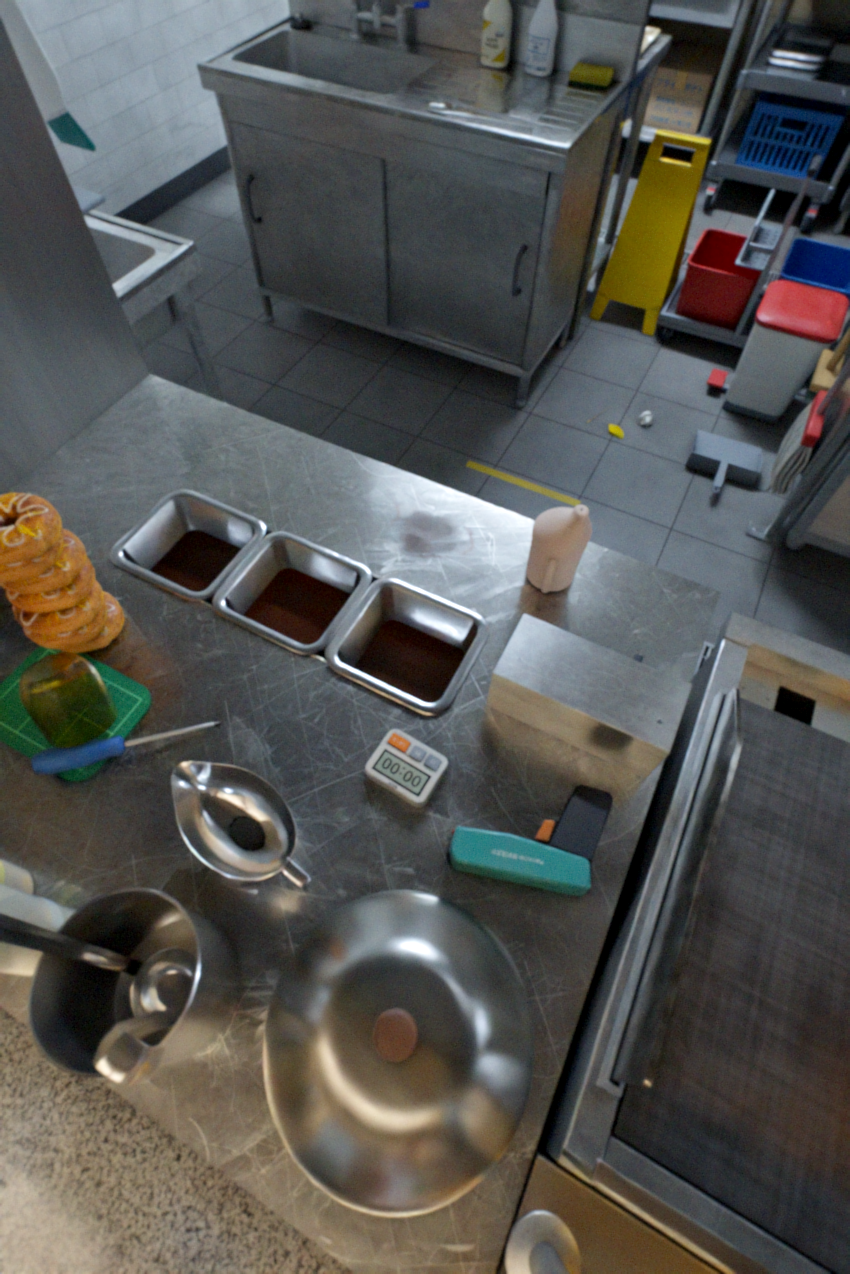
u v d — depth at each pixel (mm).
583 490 2061
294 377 2365
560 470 2110
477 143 1668
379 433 2202
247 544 890
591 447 2170
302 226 2140
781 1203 510
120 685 772
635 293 2449
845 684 766
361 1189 479
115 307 990
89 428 1025
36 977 479
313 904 644
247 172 2086
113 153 2693
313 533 909
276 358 2425
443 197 1867
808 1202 510
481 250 1933
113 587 856
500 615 835
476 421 2239
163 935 626
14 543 638
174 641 810
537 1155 542
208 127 3057
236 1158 538
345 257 2152
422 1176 477
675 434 2207
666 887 620
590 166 1848
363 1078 486
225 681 780
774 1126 535
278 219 2164
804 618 1796
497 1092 502
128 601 843
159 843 676
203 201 3081
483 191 1802
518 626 727
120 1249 523
